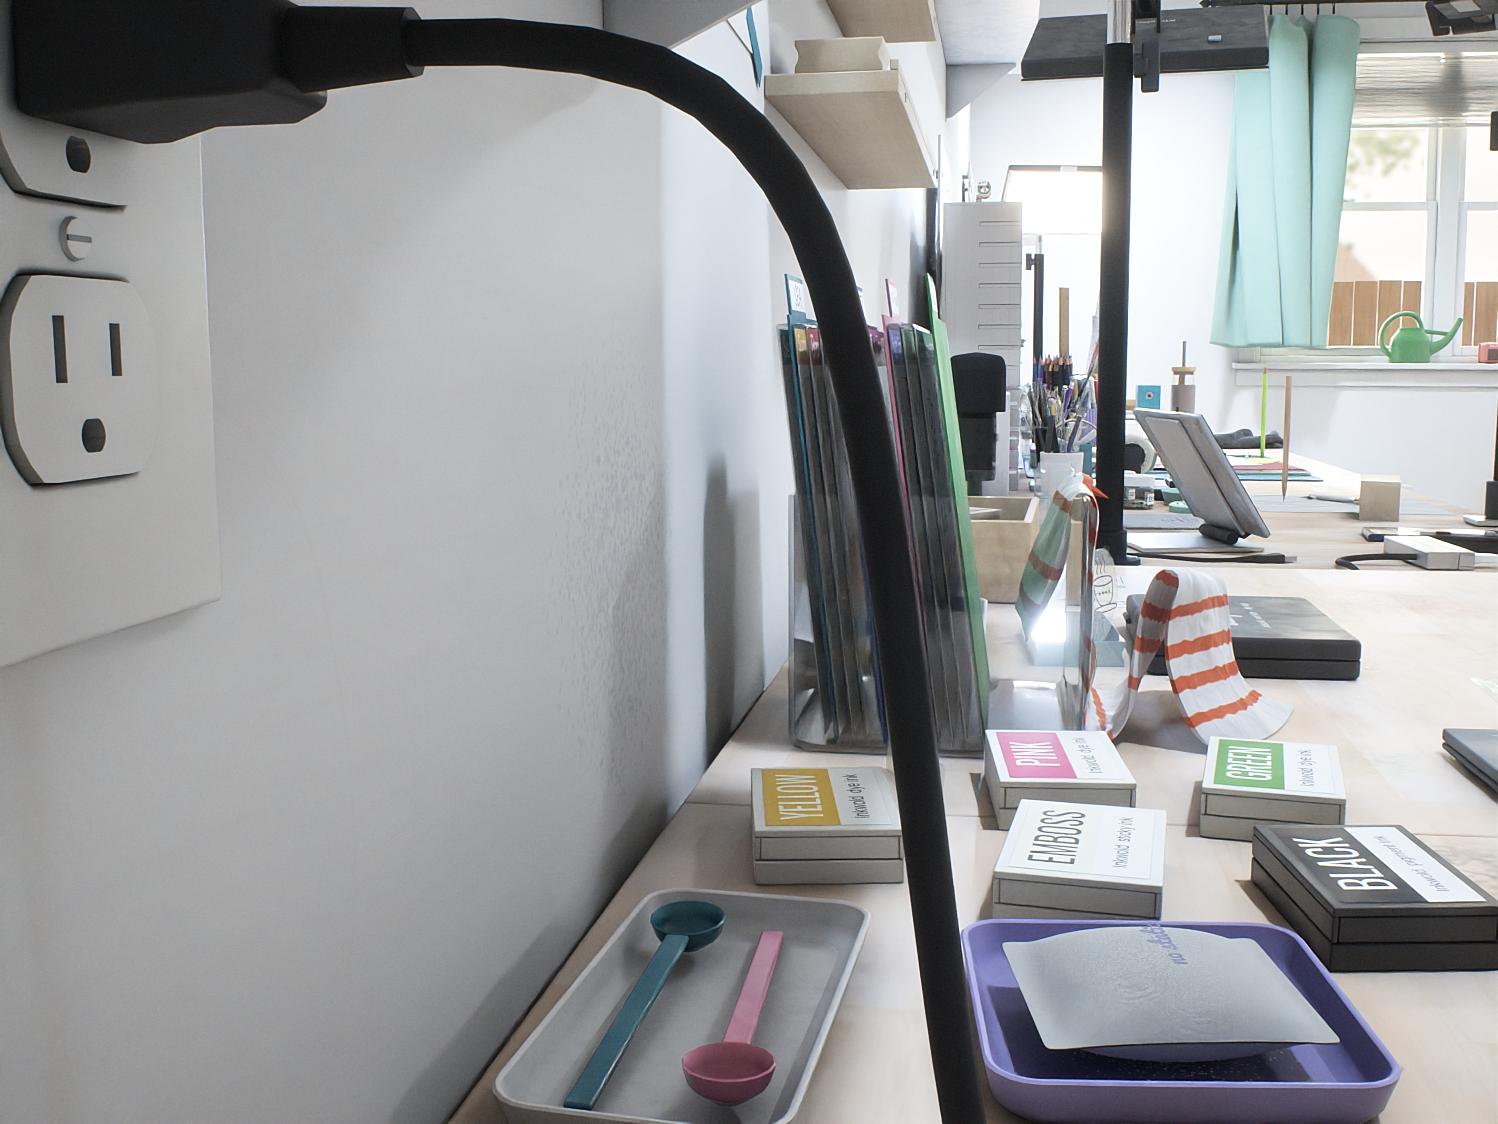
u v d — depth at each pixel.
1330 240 4.932
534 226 0.400
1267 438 2.986
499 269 0.373
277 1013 0.262
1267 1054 0.344
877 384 0.176
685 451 0.597
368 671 0.300
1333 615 0.957
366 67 0.179
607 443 0.479
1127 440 1.880
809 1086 0.336
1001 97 5.205
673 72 0.173
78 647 0.203
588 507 0.458
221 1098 0.243
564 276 0.428
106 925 0.210
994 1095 0.320
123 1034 0.214
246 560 0.250
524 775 0.401
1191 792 0.565
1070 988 0.342
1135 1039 0.325
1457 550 1.233
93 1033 0.207
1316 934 0.405
